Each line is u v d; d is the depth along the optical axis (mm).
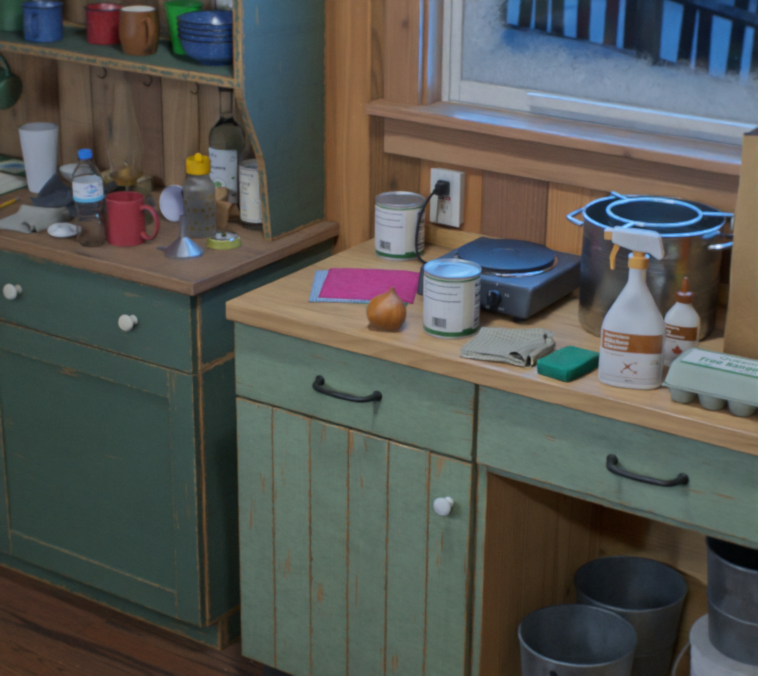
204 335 3303
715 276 2929
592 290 2946
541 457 2838
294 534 3222
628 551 3414
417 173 3449
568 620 3214
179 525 3457
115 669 3520
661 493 2725
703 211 3026
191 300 3250
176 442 3387
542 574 3233
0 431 3691
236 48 3243
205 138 3723
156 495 3480
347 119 3508
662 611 3202
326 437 3100
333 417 3075
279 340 3092
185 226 3350
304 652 3305
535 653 3037
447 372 2869
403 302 2978
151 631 3665
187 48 3371
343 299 3119
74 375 3511
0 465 3727
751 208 2787
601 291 2925
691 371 2647
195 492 3400
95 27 3566
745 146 2760
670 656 3298
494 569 3045
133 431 3461
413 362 2904
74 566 3689
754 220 2791
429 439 2963
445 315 2925
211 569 3497
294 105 3426
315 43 3441
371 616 3173
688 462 2679
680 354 2812
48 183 3741
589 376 2787
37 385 3587
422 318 3042
